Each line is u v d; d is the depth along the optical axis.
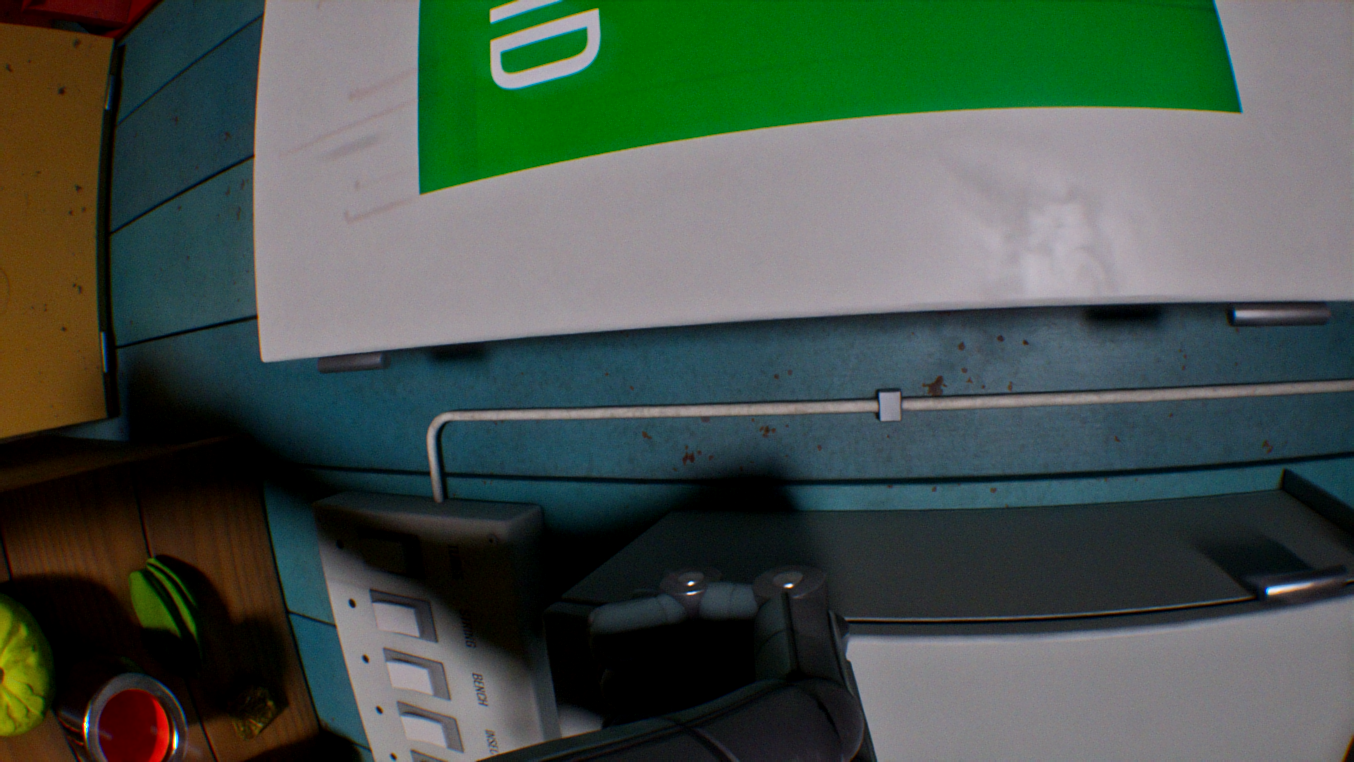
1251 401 0.284
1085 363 0.322
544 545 0.449
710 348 0.398
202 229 0.573
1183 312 0.296
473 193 0.249
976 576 0.263
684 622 0.153
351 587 0.475
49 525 0.354
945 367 0.351
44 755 0.299
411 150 0.258
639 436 0.421
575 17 0.225
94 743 0.280
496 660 0.430
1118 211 0.171
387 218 0.266
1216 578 0.206
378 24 0.259
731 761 0.089
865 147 0.198
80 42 0.551
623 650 0.149
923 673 0.219
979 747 0.214
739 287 0.218
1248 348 0.282
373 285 0.273
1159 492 0.312
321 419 0.525
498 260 0.249
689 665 0.174
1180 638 0.182
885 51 0.190
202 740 0.456
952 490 0.358
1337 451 0.259
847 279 0.205
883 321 0.361
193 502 0.494
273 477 0.564
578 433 0.436
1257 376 0.281
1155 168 0.164
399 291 0.268
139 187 0.626
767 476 0.395
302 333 0.294
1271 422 0.279
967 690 0.214
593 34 0.224
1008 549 0.286
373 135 0.265
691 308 0.224
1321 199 0.139
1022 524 0.316
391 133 0.262
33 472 0.476
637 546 0.351
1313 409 0.265
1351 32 0.119
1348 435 0.255
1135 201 0.168
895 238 0.198
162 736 0.350
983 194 0.186
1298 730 0.159
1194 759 0.180
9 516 0.319
